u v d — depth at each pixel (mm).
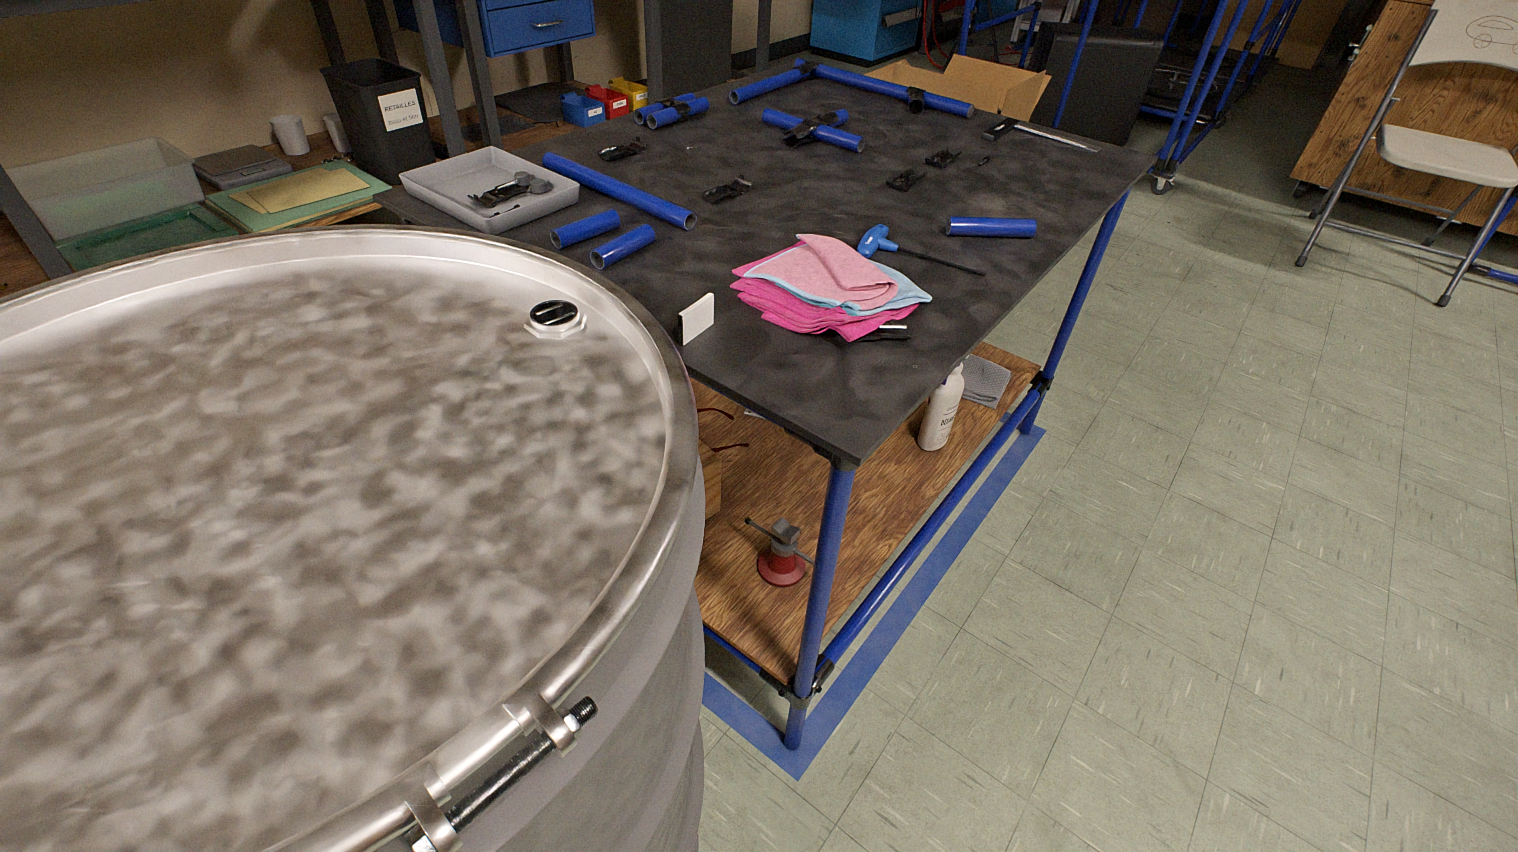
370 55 2575
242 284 664
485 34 2197
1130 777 1190
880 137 1374
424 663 389
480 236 705
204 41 2185
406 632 403
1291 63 4911
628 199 1070
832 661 1126
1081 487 1705
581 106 2827
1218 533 1616
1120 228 2821
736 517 1317
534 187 1087
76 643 387
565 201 1060
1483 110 2569
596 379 585
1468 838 1144
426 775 321
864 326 828
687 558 510
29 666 376
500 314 649
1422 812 1172
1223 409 1967
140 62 2089
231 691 372
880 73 2699
